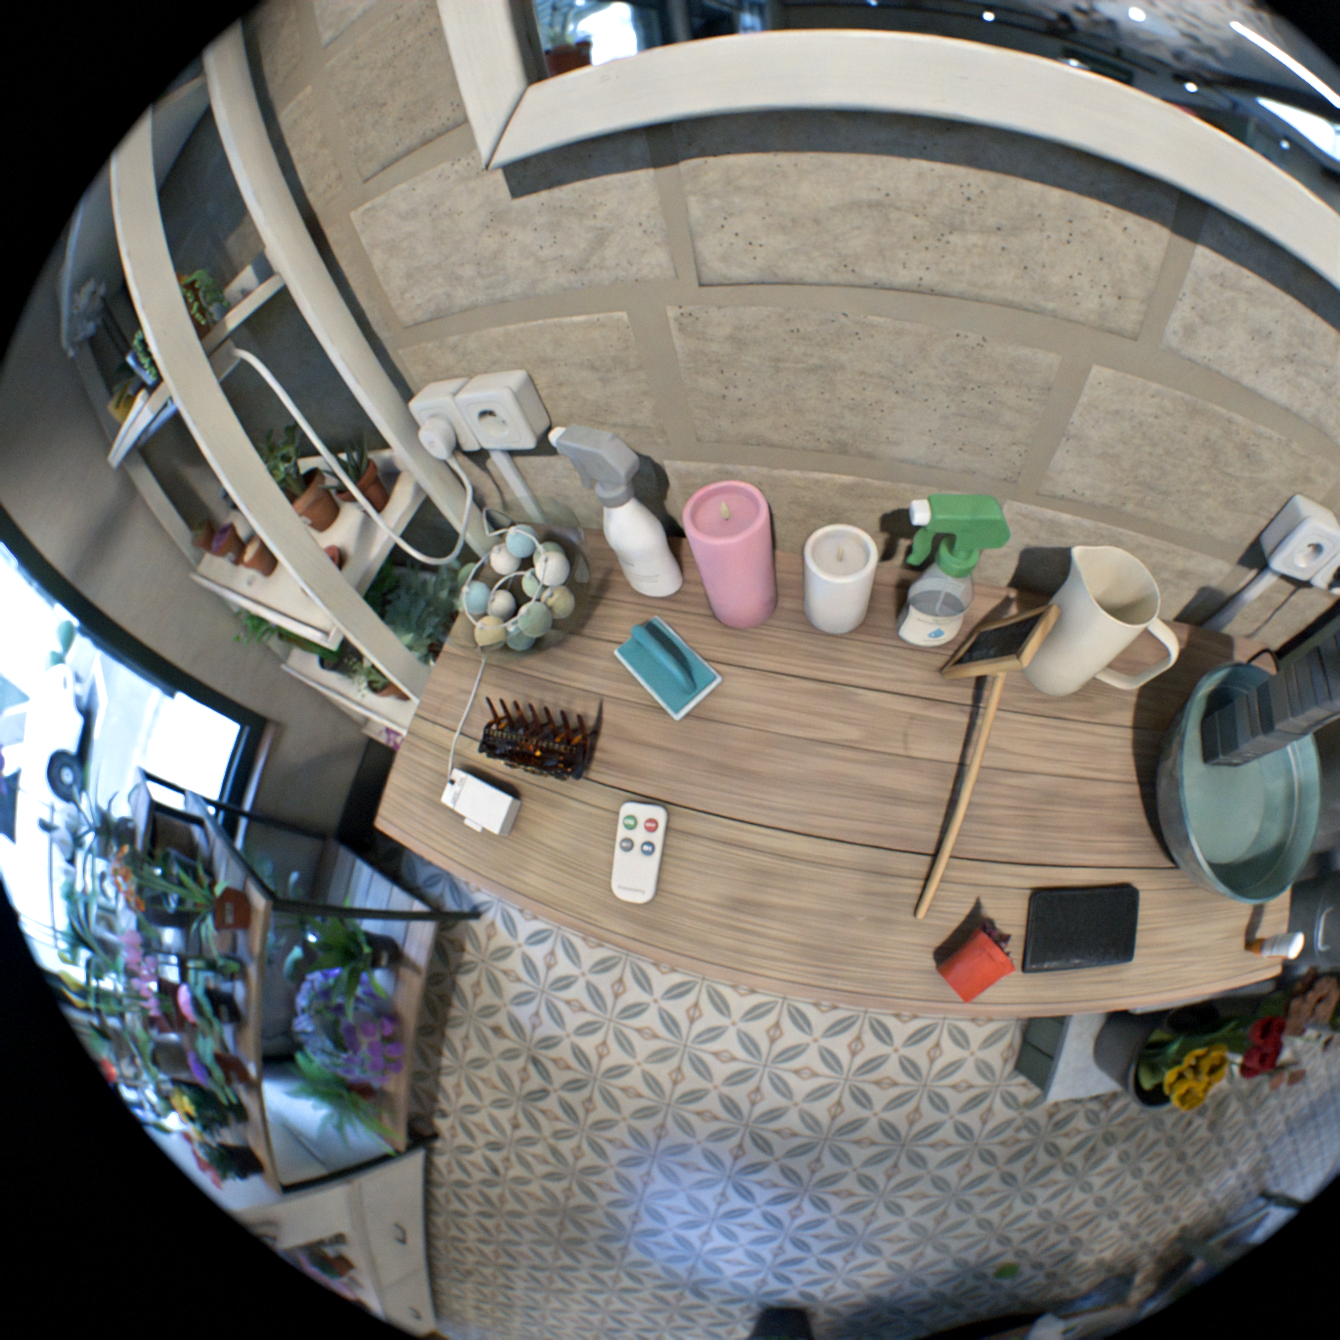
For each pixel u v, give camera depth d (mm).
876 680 481
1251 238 135
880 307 307
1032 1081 651
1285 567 312
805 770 443
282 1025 601
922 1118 718
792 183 232
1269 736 279
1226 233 145
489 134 176
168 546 493
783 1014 911
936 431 396
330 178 192
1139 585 362
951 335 311
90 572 276
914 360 340
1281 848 281
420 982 784
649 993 952
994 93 126
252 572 511
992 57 106
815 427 428
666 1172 664
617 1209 573
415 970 799
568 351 396
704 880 399
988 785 418
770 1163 681
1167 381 269
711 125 199
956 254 251
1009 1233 407
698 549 414
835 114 182
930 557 551
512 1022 895
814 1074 821
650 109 171
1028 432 365
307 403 490
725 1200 610
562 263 310
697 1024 907
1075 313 256
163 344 127
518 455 547
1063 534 453
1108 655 367
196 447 516
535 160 223
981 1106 709
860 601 464
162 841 366
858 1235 505
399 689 733
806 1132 730
